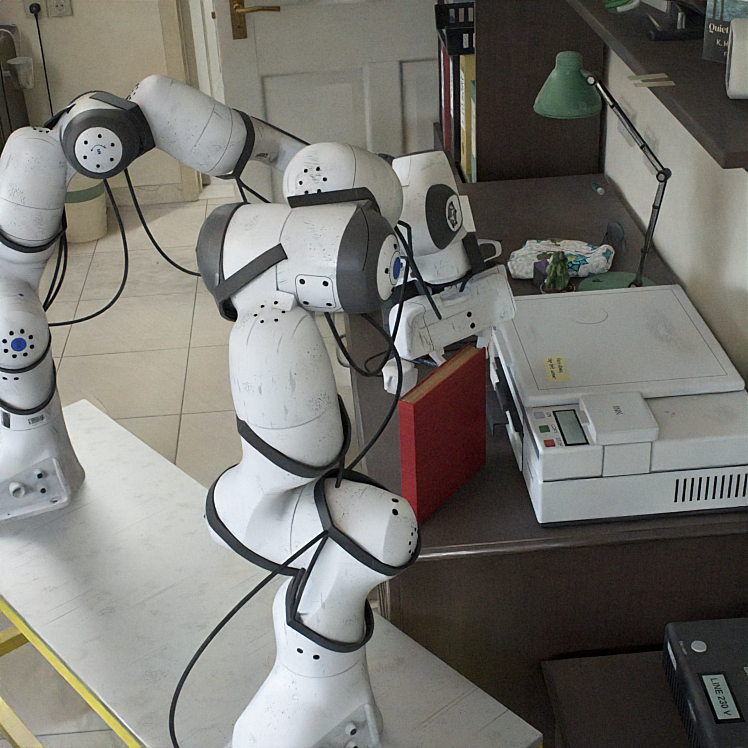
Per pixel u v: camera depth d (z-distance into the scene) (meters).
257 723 1.489
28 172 1.809
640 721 1.673
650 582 1.787
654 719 1.675
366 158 1.328
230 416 3.474
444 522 1.757
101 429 2.247
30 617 1.798
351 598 1.399
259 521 1.363
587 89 2.192
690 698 1.595
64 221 1.890
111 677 1.681
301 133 3.674
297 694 1.480
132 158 1.798
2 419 1.987
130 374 3.713
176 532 1.963
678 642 1.675
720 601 1.816
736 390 1.768
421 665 1.673
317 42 3.548
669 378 1.776
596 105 2.202
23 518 2.015
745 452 1.690
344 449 1.335
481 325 1.772
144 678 1.676
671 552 1.762
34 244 1.856
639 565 1.770
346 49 3.576
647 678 1.744
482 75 2.835
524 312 1.979
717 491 1.720
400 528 1.350
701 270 2.294
